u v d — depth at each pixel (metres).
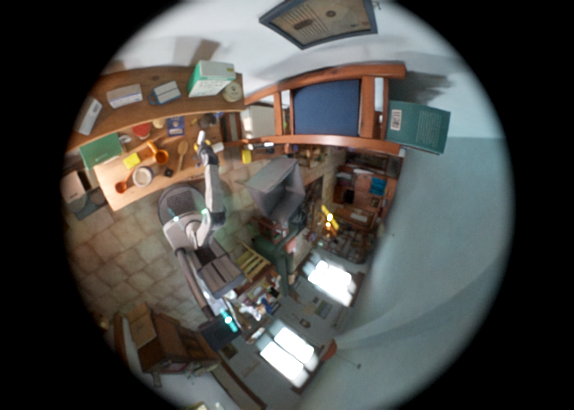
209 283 0.603
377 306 1.748
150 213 0.965
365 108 0.337
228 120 0.851
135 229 0.838
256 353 2.273
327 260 5.122
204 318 1.833
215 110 0.349
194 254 0.777
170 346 0.697
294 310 3.410
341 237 6.034
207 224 0.467
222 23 0.100
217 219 0.480
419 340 0.439
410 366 0.315
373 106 0.316
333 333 2.640
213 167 0.497
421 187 1.727
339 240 6.010
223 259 0.779
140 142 0.384
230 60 0.250
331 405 0.511
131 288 0.770
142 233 0.911
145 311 0.800
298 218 3.760
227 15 0.083
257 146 0.908
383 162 7.468
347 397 0.498
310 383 1.490
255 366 1.895
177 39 0.094
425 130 0.261
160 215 0.911
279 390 1.356
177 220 0.676
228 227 1.927
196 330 1.682
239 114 0.819
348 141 0.431
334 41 0.180
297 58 0.283
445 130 0.209
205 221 0.469
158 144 0.470
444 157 0.972
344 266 4.692
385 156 4.372
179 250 0.695
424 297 0.529
